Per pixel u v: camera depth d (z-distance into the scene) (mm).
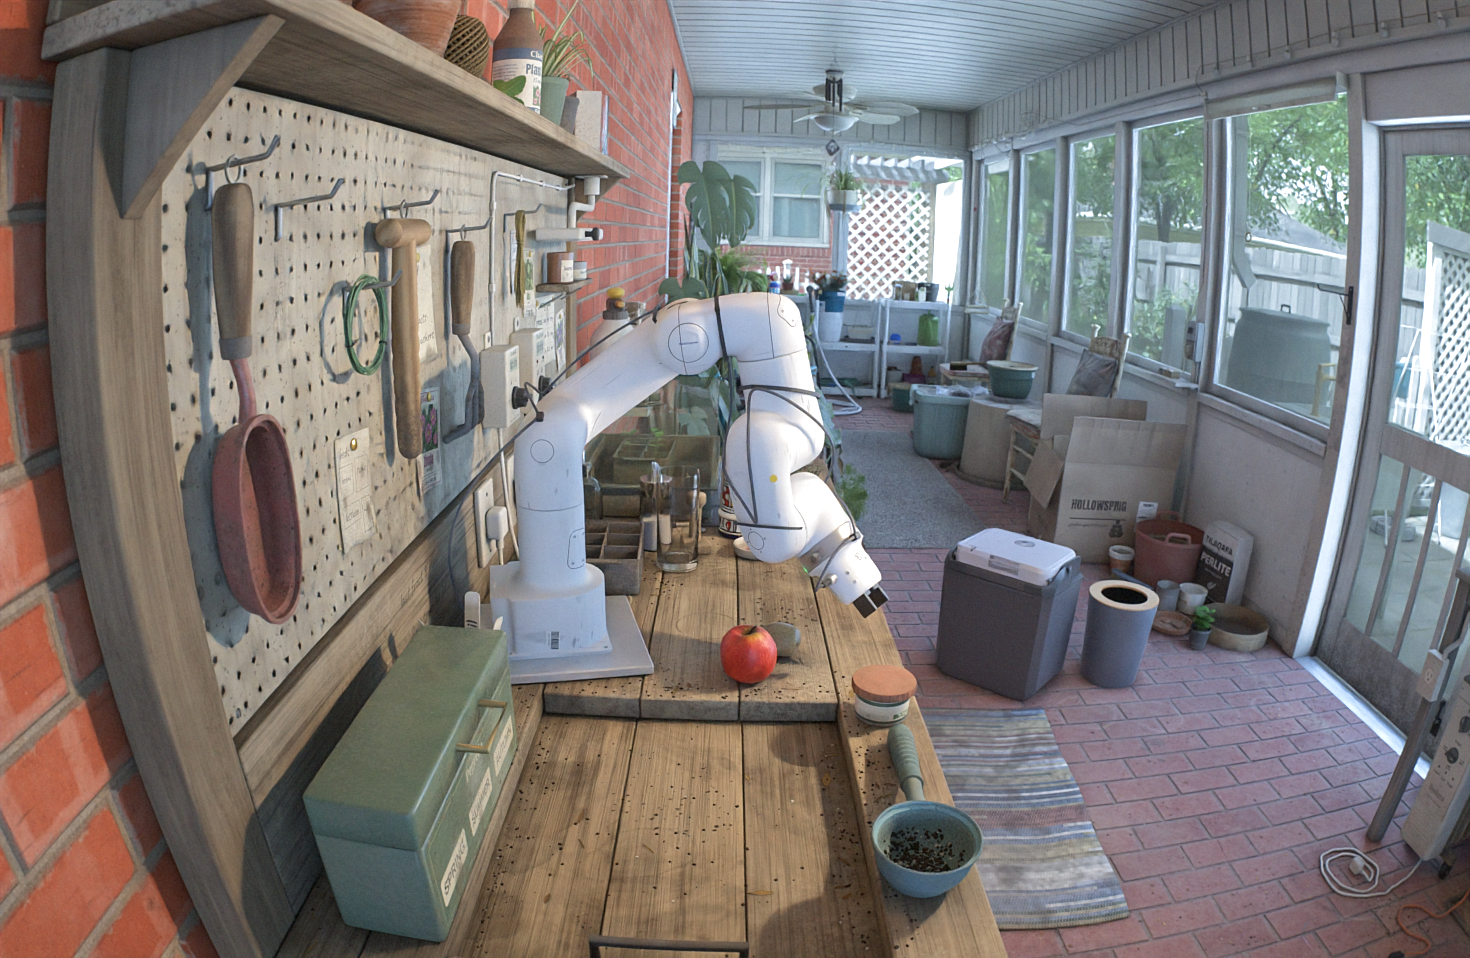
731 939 609
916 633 3064
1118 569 3587
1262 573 3049
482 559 1132
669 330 913
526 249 1385
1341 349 2487
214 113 444
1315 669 2630
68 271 336
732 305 917
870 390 7561
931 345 7528
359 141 687
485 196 1119
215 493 475
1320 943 1364
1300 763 2081
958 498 4676
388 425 826
